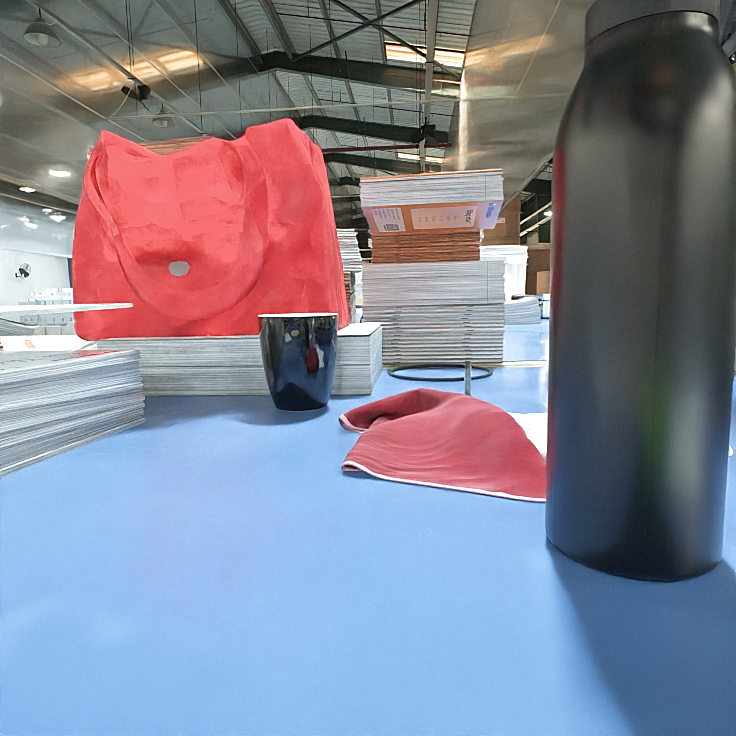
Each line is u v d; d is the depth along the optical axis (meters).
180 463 0.391
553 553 0.243
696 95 0.192
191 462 0.393
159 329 0.697
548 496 0.249
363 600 0.209
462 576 0.225
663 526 0.211
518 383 0.706
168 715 0.153
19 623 0.199
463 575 0.226
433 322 0.922
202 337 0.672
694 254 0.198
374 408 0.472
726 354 0.208
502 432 0.357
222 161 0.594
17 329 1.297
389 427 0.414
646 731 0.144
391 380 0.756
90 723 0.151
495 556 0.242
